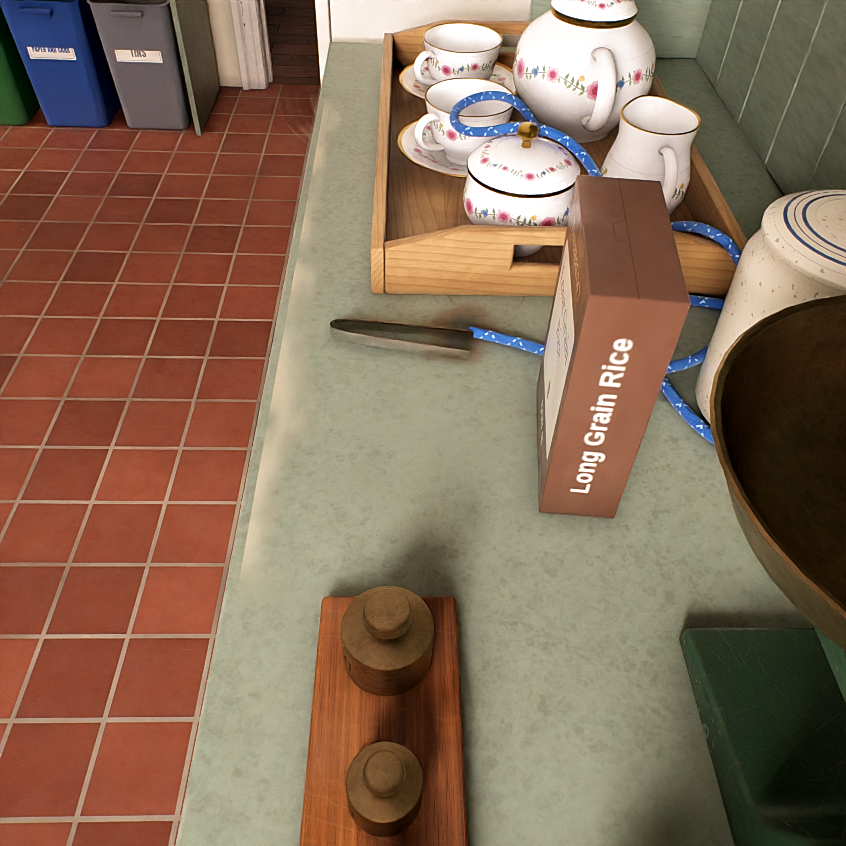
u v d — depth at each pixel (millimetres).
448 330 586
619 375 388
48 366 1857
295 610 425
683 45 989
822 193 465
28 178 2466
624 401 401
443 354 574
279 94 2968
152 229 2287
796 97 740
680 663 410
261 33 2870
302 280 638
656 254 379
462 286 624
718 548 463
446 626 408
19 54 2645
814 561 280
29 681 1311
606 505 466
